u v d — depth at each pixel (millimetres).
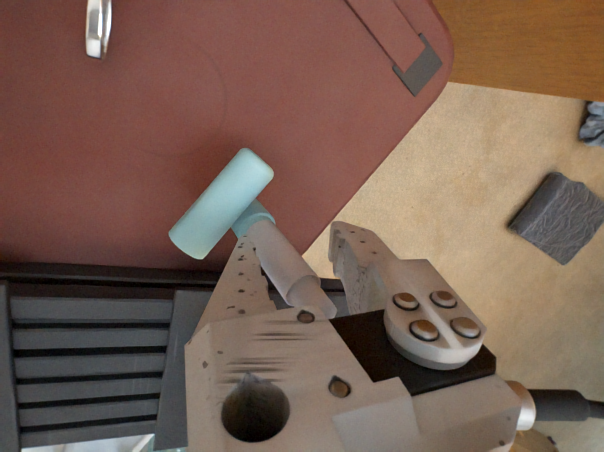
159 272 259
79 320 227
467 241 1275
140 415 280
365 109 258
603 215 1418
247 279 110
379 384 68
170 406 268
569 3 317
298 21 218
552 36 363
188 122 225
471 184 1157
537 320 1670
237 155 150
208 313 93
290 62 227
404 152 1023
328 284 308
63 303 212
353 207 1055
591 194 1340
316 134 255
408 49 245
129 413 267
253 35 214
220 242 270
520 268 1445
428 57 253
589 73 369
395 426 64
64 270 234
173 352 246
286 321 82
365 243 135
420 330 75
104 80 201
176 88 214
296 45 224
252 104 232
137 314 230
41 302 207
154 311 233
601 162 1304
